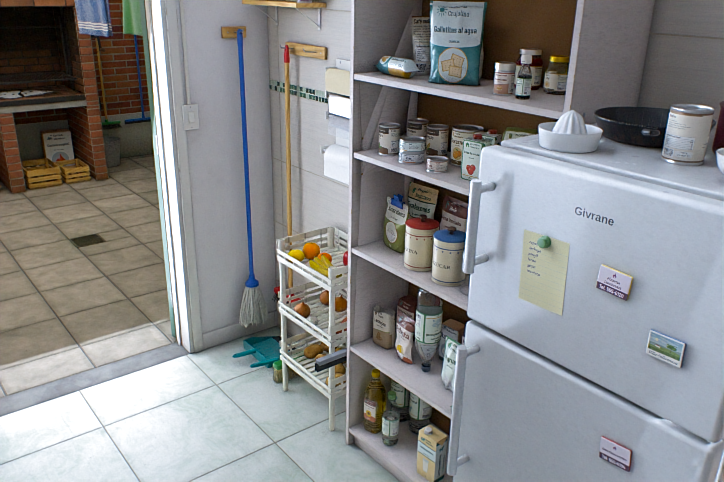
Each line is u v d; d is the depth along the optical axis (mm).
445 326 2425
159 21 2812
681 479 1144
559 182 1213
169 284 3407
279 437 2776
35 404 2960
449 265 2092
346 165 2634
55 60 6286
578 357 1263
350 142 2281
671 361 1105
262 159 3307
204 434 2786
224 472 2574
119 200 5683
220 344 3474
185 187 3080
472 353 1459
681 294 1073
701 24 1587
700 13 1583
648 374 1152
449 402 2230
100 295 3984
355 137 2275
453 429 1511
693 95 1637
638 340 1153
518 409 1418
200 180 3131
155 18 2838
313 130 2988
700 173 1166
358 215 2391
